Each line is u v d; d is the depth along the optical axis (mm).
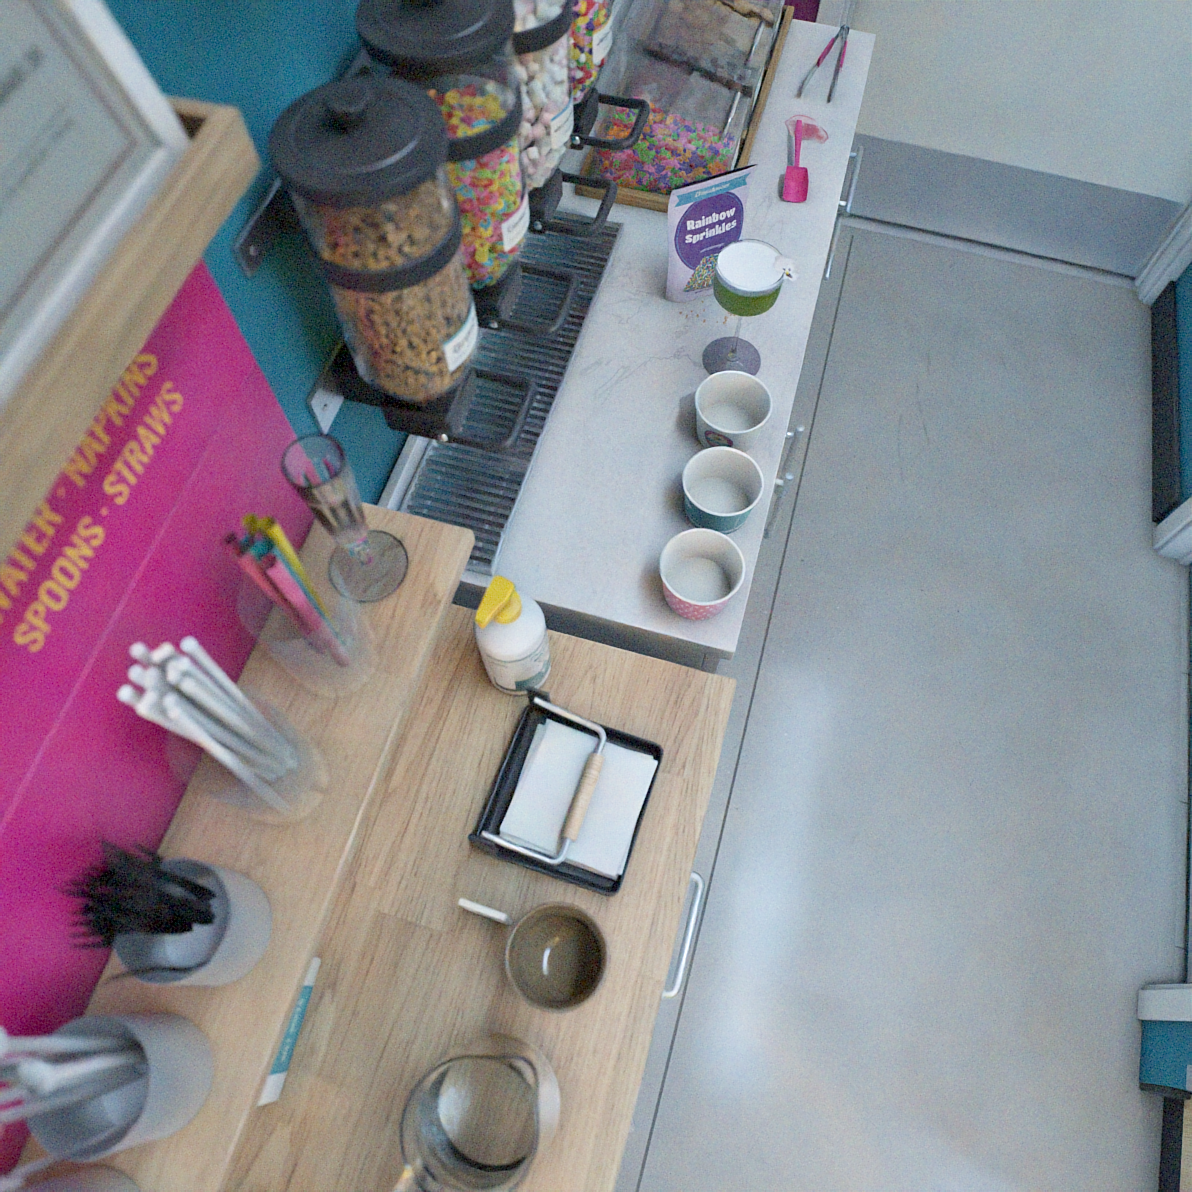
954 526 2072
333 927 854
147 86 412
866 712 1879
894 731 1860
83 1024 563
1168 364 2180
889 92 2147
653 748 922
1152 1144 1525
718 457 1031
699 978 1657
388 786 914
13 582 474
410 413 816
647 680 962
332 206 565
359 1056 805
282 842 694
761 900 1717
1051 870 1735
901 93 2140
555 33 754
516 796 884
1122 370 2272
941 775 1819
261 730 648
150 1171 596
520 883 872
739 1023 1623
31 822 537
